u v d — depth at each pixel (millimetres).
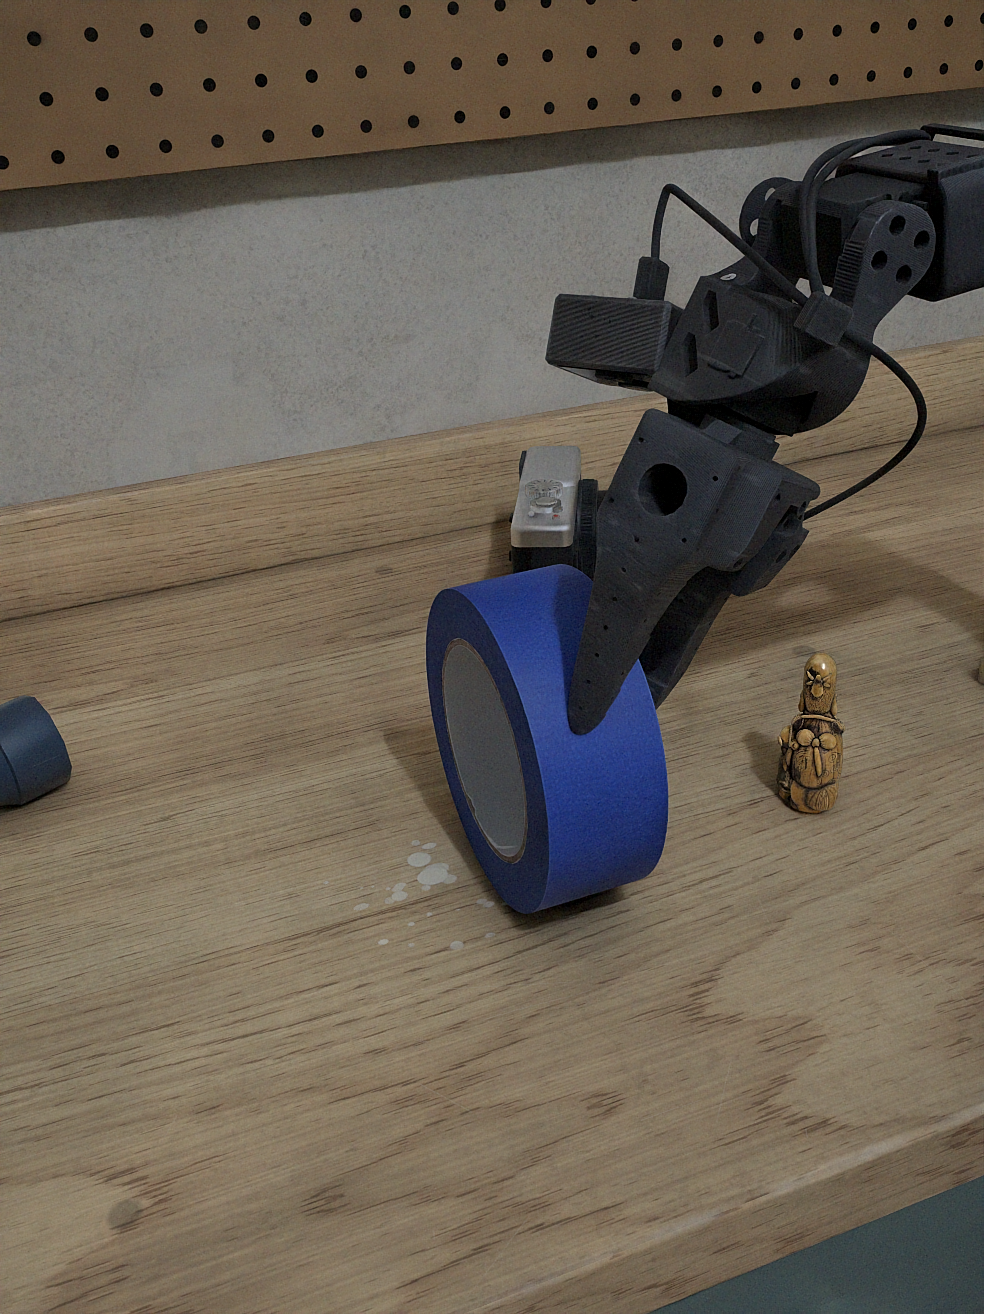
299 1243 351
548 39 672
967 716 567
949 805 510
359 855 502
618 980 434
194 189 662
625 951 446
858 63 741
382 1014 426
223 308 693
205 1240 353
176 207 663
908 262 352
